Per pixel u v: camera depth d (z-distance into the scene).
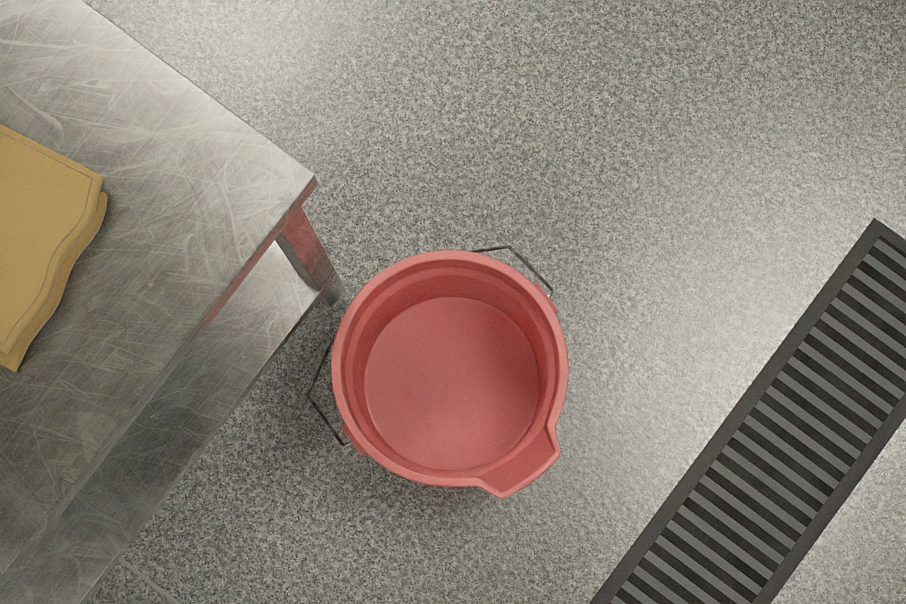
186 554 2.537
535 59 2.624
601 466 2.548
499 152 2.607
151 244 1.702
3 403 1.684
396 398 2.556
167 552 2.538
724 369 2.564
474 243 2.590
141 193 1.708
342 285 2.516
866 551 2.529
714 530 2.529
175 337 1.690
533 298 2.320
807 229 2.588
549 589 2.526
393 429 2.550
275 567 2.534
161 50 2.631
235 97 2.621
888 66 2.618
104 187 1.709
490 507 2.542
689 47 2.625
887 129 2.606
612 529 2.536
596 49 2.625
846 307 2.568
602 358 2.567
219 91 2.622
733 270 2.582
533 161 2.605
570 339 2.571
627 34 2.628
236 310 2.379
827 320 2.566
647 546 2.529
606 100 2.616
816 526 2.530
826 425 2.548
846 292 2.571
